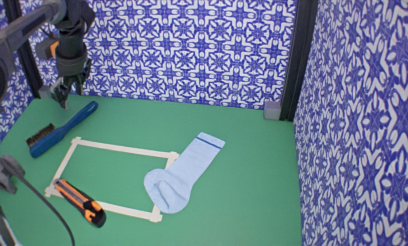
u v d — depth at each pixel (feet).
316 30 1.680
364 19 0.911
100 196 1.756
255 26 1.944
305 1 1.624
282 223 1.623
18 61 2.257
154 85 2.444
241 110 2.454
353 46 1.045
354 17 1.016
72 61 1.630
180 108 2.472
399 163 0.630
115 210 1.681
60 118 2.365
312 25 1.731
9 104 2.200
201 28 2.017
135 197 1.769
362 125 0.931
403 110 0.636
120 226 1.593
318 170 1.446
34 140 2.014
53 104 2.530
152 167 1.969
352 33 1.051
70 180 1.840
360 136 0.941
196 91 2.428
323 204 1.265
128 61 2.302
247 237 1.559
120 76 2.423
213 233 1.584
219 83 2.338
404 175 0.592
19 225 1.483
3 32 0.838
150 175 1.904
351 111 1.056
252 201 1.758
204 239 1.552
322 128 1.464
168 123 2.324
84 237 1.504
